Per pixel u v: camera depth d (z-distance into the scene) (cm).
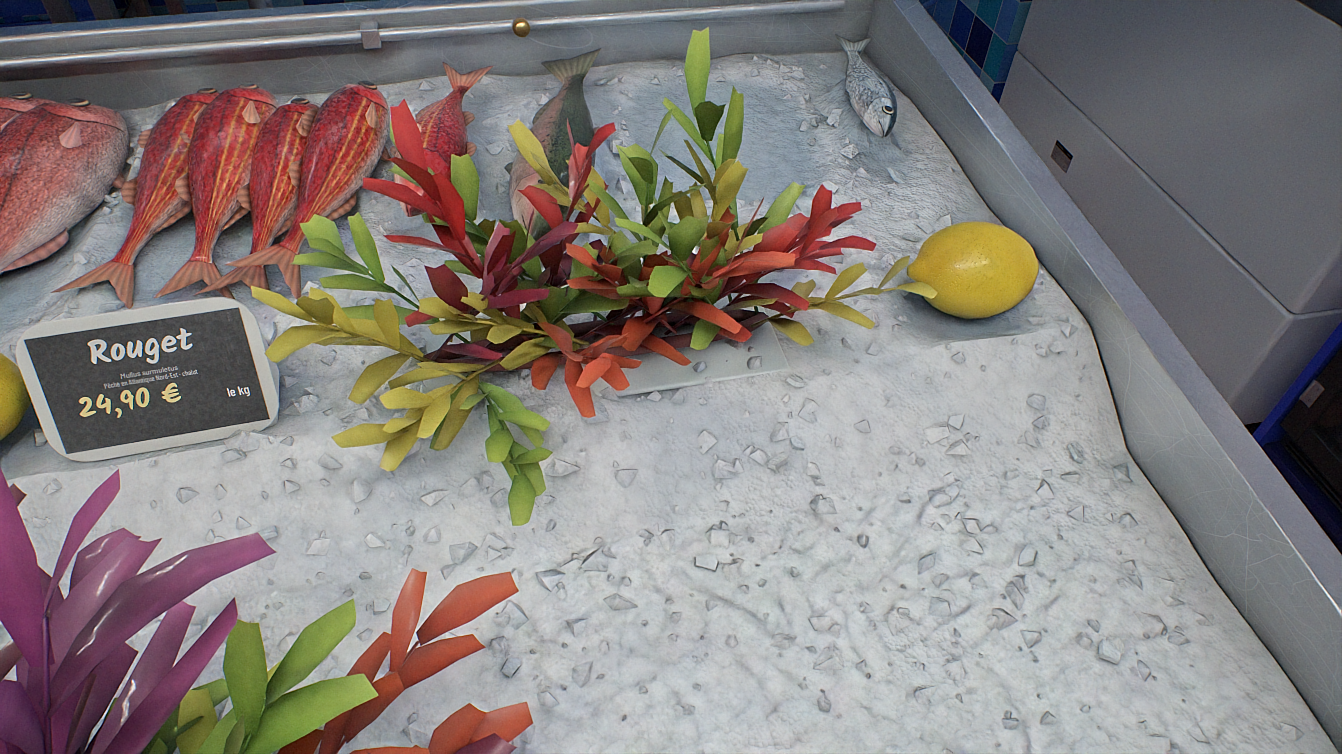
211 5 227.3
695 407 44.5
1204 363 173.6
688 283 40.8
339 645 38.1
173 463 40.2
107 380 39.2
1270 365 162.0
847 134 60.5
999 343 47.2
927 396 46.3
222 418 41.0
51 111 54.7
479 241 42.0
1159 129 176.7
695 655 38.0
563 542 41.8
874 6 69.0
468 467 42.3
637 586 40.5
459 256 40.2
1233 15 155.2
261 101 57.2
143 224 51.1
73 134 53.7
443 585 40.0
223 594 39.3
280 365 44.9
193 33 59.8
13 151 51.8
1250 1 151.4
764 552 42.1
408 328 46.8
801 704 36.9
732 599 40.2
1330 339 148.0
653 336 42.7
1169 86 172.5
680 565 41.4
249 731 23.7
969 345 46.9
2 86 59.5
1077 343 47.9
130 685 22.4
